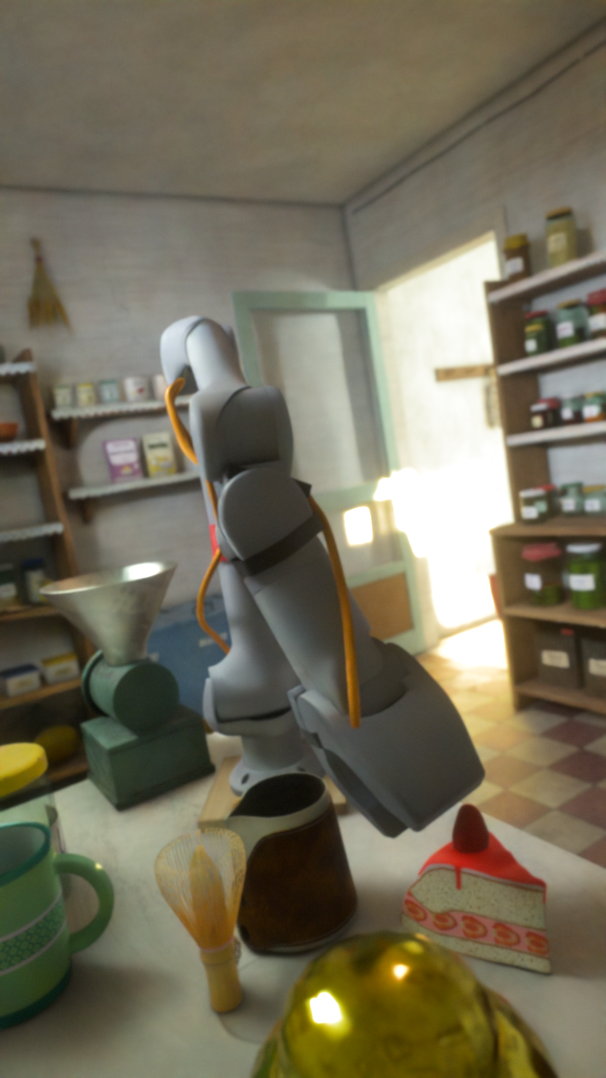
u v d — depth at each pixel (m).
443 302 4.284
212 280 3.490
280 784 0.575
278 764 0.733
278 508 0.496
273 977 0.488
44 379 3.088
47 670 2.910
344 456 3.933
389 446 3.886
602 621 2.549
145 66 2.300
